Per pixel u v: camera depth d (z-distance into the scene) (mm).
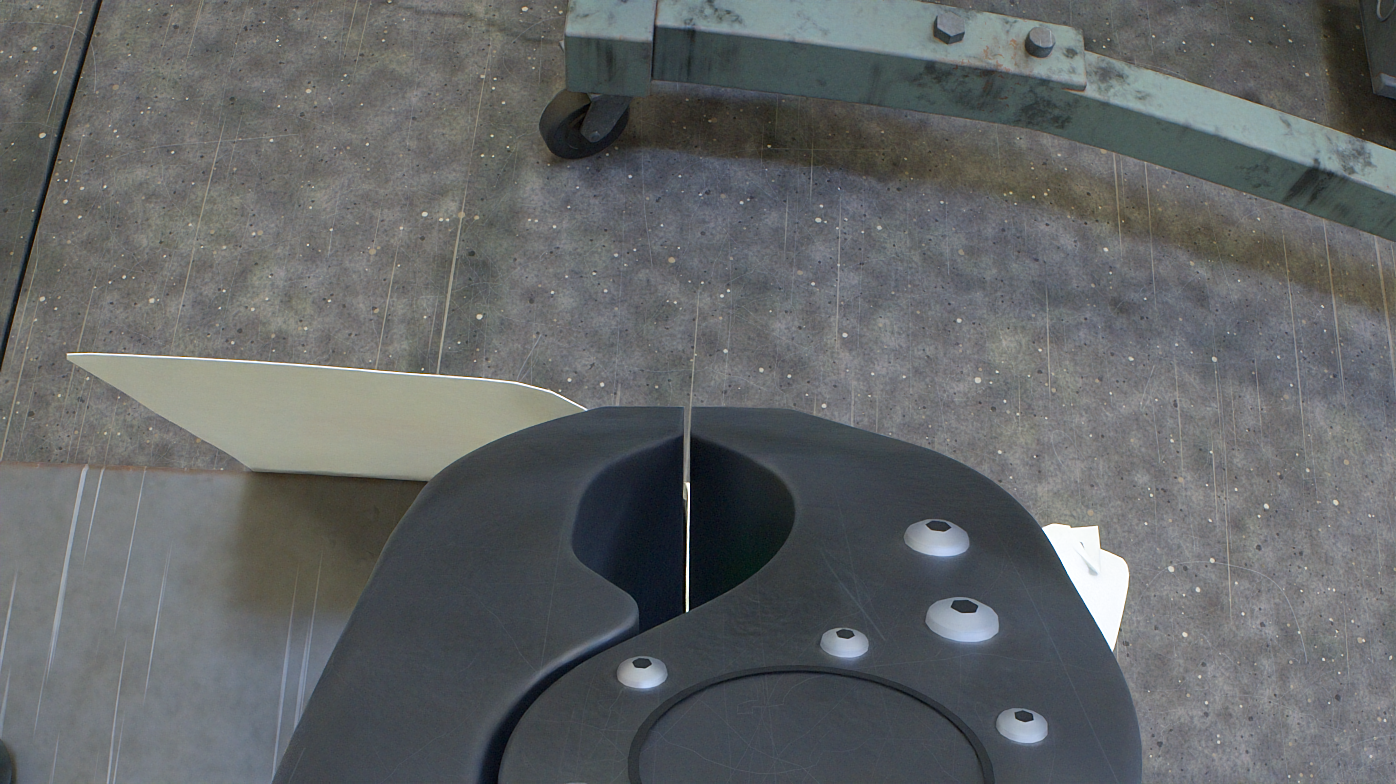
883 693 91
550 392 165
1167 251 1316
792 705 90
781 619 100
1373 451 1300
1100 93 1110
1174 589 1239
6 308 1159
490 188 1239
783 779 83
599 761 83
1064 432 1258
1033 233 1300
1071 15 1368
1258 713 1226
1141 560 1241
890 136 1303
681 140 1273
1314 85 1393
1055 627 100
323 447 248
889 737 87
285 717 268
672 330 1230
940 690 92
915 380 1249
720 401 1221
